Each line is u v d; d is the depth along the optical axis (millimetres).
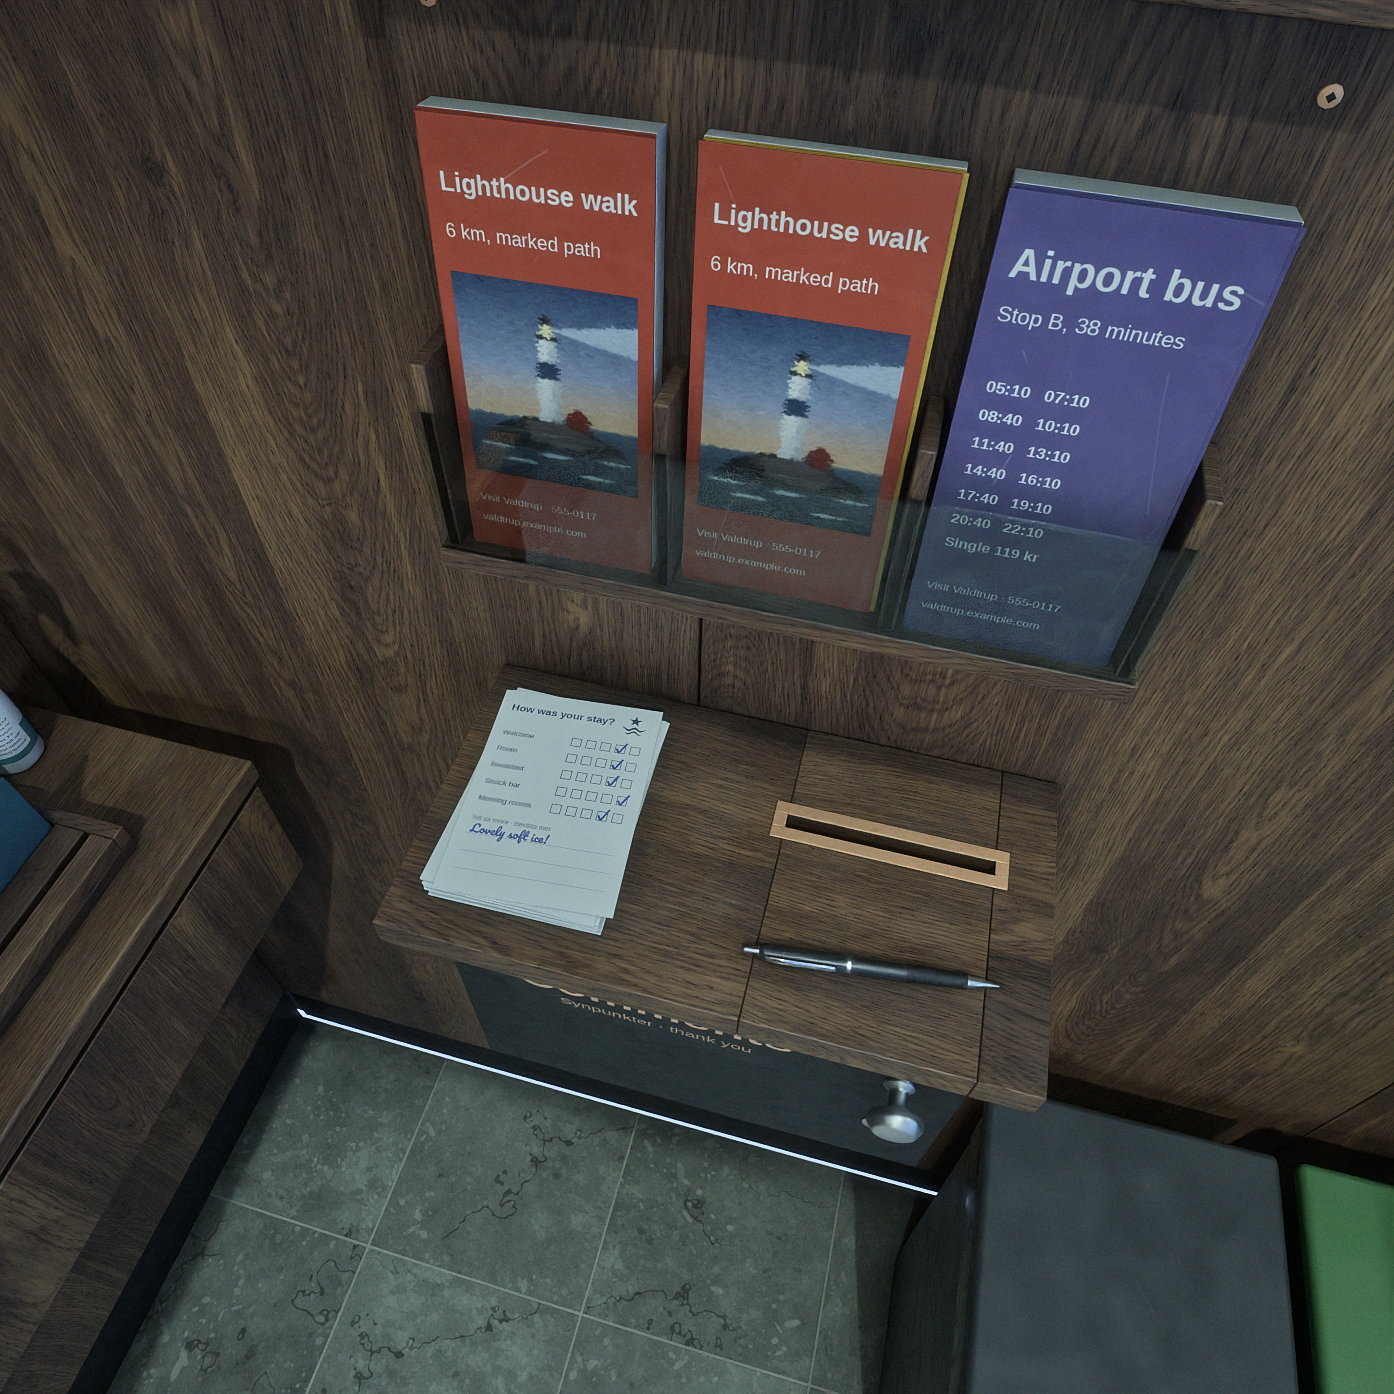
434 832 600
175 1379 1213
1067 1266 802
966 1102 1080
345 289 489
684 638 621
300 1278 1288
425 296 480
